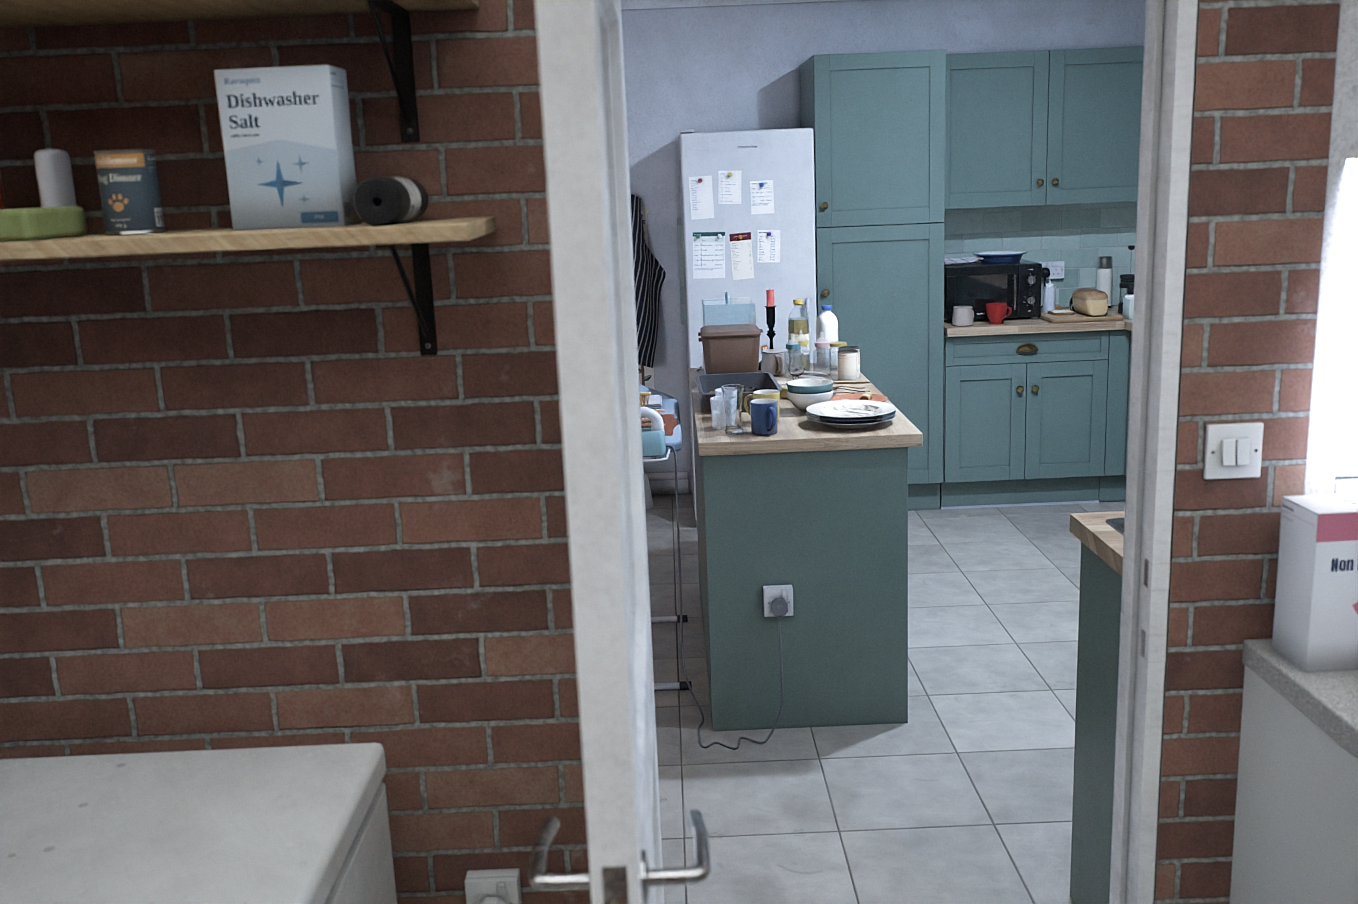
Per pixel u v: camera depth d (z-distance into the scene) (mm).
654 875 1150
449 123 1755
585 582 1029
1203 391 1856
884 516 3596
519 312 1815
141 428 1845
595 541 1022
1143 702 1978
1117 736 2104
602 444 1004
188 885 1484
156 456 1855
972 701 3872
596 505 1015
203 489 1867
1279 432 1871
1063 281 6310
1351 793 1656
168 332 1814
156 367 1825
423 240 1535
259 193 1610
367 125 1754
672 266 6270
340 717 1951
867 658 3692
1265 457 1879
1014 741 3594
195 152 1759
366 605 1911
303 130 1591
